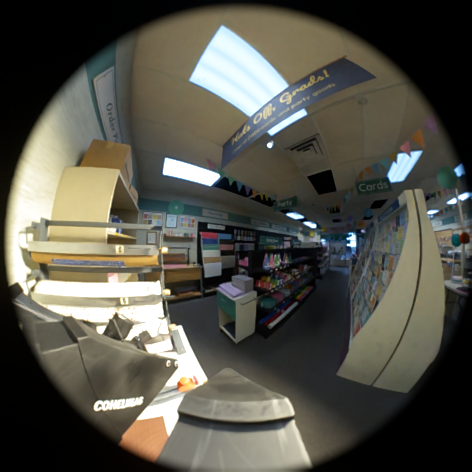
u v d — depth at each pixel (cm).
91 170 24.1
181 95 50.6
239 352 108.1
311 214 460.6
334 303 195.5
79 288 15.5
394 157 43.0
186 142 117.6
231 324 155.9
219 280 354.3
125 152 40.0
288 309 178.3
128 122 52.4
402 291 28.8
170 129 89.4
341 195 239.0
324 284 326.8
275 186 253.5
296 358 87.7
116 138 47.4
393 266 44.2
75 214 21.3
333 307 181.0
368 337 40.9
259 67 29.6
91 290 18.9
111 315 21.9
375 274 78.2
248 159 164.5
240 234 416.6
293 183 229.8
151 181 198.2
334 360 66.2
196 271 258.9
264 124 62.3
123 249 28.5
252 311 137.2
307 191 257.7
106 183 31.9
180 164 162.0
